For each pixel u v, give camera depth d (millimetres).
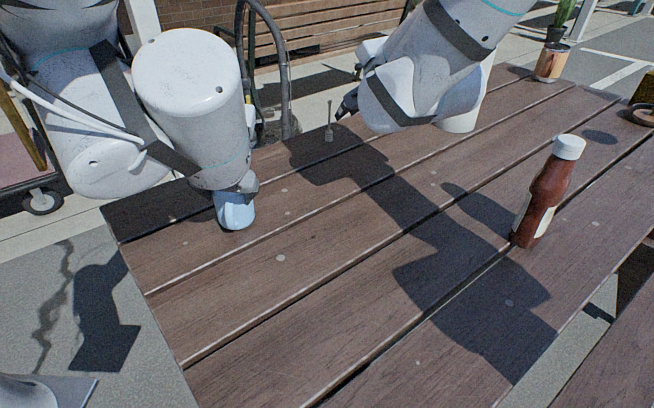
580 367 801
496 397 468
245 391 471
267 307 570
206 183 478
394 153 924
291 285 603
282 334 535
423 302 580
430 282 611
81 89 335
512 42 4205
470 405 461
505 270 632
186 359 504
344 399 465
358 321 553
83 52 352
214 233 696
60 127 329
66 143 326
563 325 550
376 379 485
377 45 702
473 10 409
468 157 913
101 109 332
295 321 552
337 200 779
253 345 521
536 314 564
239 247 669
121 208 750
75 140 322
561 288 603
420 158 908
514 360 507
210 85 335
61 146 329
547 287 605
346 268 648
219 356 507
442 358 508
